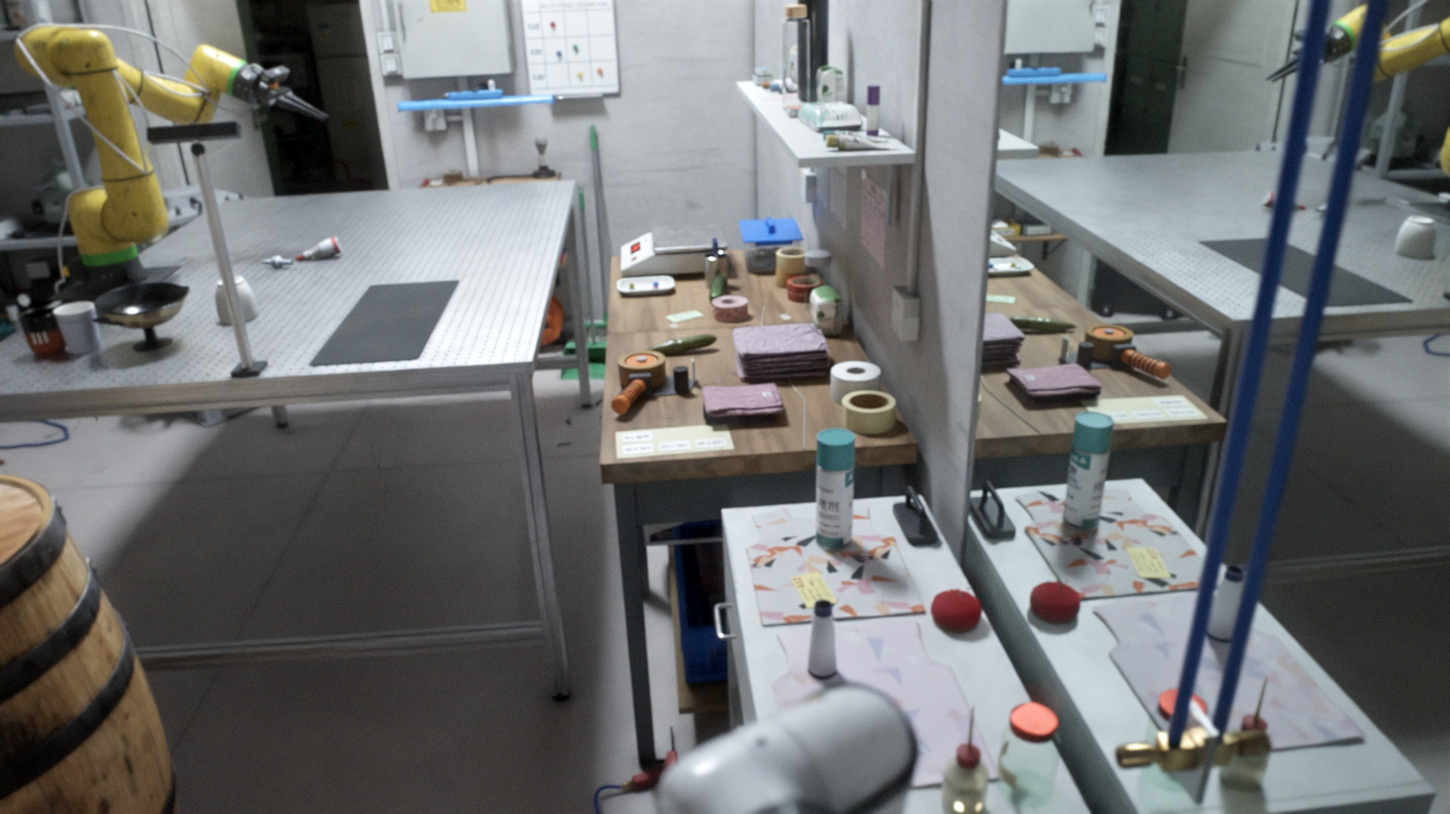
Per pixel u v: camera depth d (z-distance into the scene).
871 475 2.046
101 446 3.936
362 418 4.104
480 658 2.676
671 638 2.732
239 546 3.224
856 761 0.614
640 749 2.284
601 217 4.596
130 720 1.723
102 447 3.928
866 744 0.621
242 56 5.174
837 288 2.829
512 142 4.494
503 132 4.472
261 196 5.337
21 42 2.348
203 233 3.243
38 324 2.202
